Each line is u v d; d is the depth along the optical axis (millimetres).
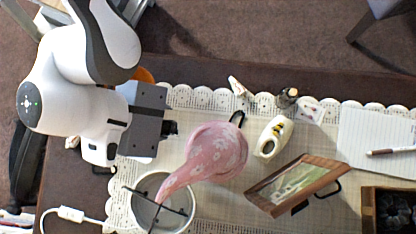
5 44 2018
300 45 1825
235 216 987
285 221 970
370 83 1007
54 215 1047
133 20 1807
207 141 817
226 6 1906
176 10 1935
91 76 661
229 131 889
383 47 1775
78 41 654
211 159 777
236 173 937
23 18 1710
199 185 1012
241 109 1036
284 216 972
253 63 1061
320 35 1822
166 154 1038
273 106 1026
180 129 1045
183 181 737
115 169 1042
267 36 1853
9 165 1449
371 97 1000
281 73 1040
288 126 972
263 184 973
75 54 662
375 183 960
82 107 698
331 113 1004
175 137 1043
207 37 1889
